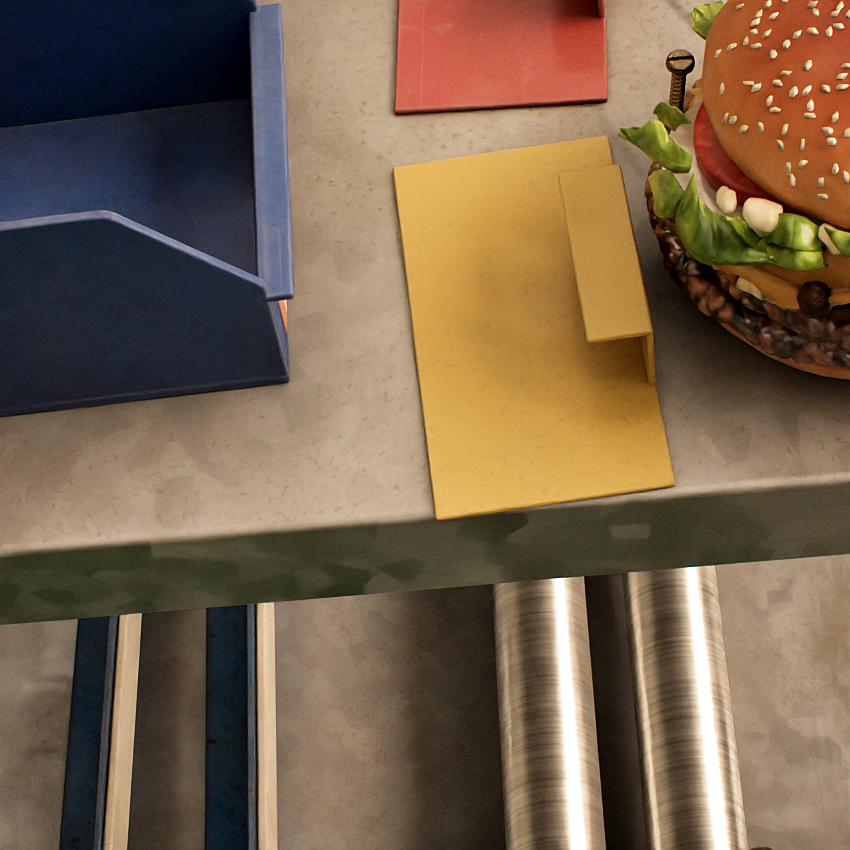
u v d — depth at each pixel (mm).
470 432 650
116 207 707
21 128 730
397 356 670
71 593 665
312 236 698
